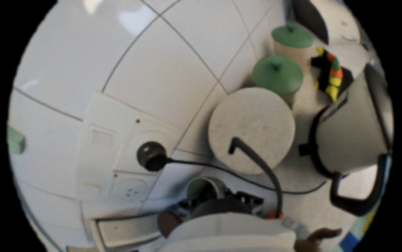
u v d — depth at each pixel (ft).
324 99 0.619
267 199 0.727
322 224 0.355
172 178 0.839
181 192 1.053
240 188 0.875
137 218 0.697
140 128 0.433
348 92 0.202
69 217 0.276
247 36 0.634
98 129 0.317
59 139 0.223
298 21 0.785
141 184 0.557
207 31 0.448
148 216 0.788
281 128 0.422
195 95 0.617
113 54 0.270
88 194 0.358
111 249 0.347
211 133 0.604
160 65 0.413
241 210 0.280
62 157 0.246
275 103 0.460
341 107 0.267
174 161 0.573
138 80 0.385
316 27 0.525
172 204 1.064
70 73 0.184
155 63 0.395
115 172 0.428
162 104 0.512
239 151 0.500
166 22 0.317
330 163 0.396
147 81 0.413
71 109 0.238
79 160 0.294
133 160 0.461
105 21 0.174
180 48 0.424
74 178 0.309
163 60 0.409
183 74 0.505
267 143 0.441
